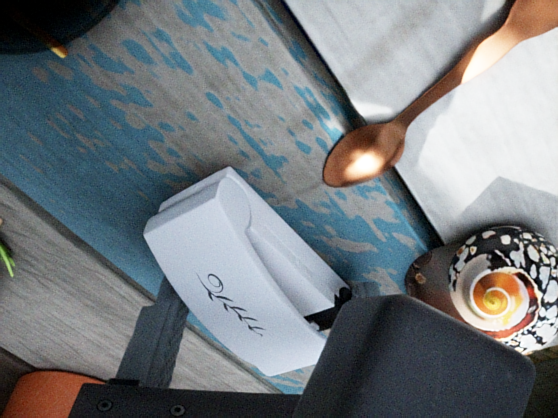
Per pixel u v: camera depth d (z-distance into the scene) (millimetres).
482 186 205
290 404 145
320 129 191
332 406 64
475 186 205
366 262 242
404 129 186
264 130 193
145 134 198
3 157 212
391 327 63
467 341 64
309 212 222
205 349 310
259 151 201
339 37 165
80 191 223
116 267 270
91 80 183
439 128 187
